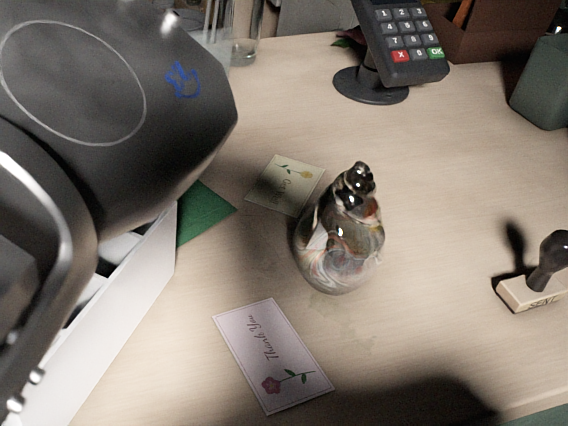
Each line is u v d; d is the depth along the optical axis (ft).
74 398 1.170
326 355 1.332
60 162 0.373
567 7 2.665
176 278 1.511
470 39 2.419
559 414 1.636
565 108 2.018
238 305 1.443
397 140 2.029
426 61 2.001
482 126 2.111
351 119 2.135
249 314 1.417
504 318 1.418
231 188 1.812
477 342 1.362
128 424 1.196
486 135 2.064
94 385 1.252
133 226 0.473
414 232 1.660
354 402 1.241
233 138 2.034
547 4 2.381
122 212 0.419
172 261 1.466
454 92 2.306
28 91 0.385
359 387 1.269
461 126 2.107
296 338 1.364
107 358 1.268
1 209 0.407
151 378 1.279
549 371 1.295
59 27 0.436
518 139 2.050
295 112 2.172
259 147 1.991
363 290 1.487
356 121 2.124
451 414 1.217
